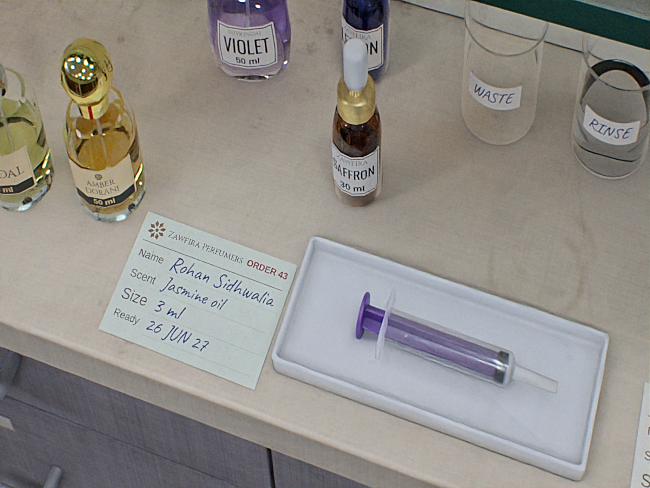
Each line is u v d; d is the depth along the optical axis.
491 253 0.766
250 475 0.869
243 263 0.770
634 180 0.787
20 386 0.910
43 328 0.754
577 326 0.725
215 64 0.847
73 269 0.774
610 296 0.748
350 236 0.776
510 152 0.802
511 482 0.694
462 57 0.841
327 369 0.729
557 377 0.720
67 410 0.908
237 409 0.725
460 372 0.724
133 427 0.886
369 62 0.818
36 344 0.763
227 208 0.791
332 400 0.723
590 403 0.711
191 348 0.743
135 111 0.831
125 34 0.864
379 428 0.713
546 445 0.700
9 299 0.765
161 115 0.829
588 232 0.770
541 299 0.749
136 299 0.761
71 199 0.799
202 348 0.742
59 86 0.844
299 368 0.720
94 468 0.960
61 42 0.863
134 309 0.757
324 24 0.860
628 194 0.782
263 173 0.802
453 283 0.742
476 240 0.771
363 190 0.772
